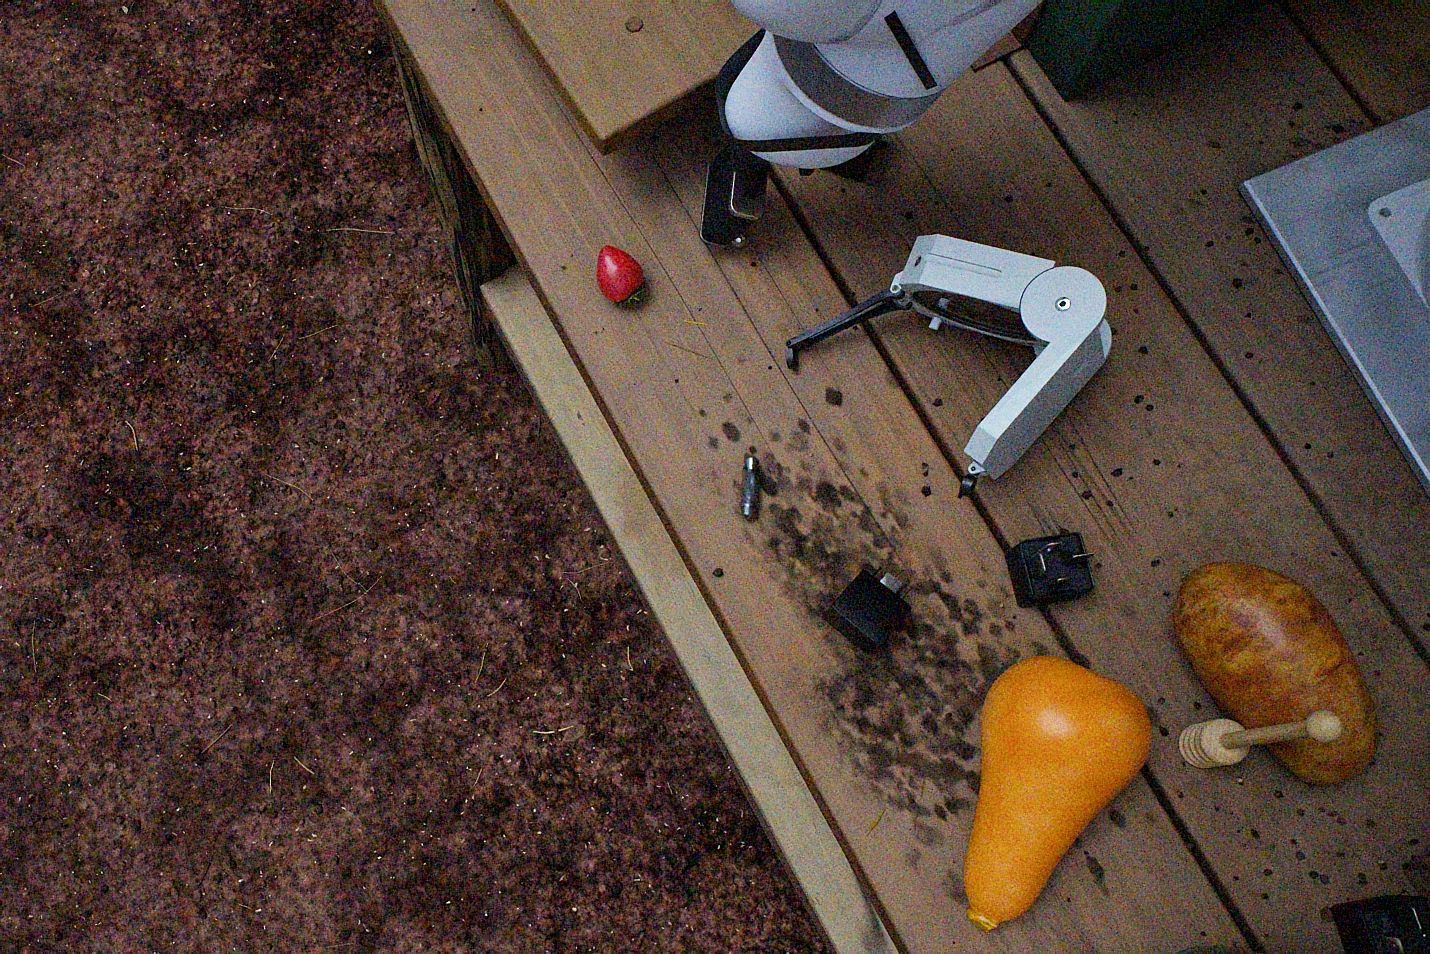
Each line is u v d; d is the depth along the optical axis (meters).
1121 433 0.620
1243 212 0.640
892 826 0.589
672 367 0.650
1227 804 0.577
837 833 0.602
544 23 0.624
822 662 0.609
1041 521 0.614
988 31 0.469
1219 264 0.635
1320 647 0.534
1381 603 0.591
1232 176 0.645
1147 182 0.649
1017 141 0.661
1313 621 0.537
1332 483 0.605
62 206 1.595
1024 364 0.633
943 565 0.614
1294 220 0.627
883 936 1.084
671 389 0.648
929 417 0.633
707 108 0.682
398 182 1.560
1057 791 0.533
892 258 0.652
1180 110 0.656
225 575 1.467
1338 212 0.625
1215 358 0.629
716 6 0.617
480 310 1.324
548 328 1.241
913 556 0.616
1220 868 0.571
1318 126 0.647
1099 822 0.580
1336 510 0.602
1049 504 0.616
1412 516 0.598
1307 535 0.601
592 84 0.613
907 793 0.591
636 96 0.610
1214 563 0.567
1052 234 0.647
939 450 0.628
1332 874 0.566
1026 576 0.587
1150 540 0.607
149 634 1.459
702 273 0.661
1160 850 0.575
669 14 0.618
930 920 0.578
